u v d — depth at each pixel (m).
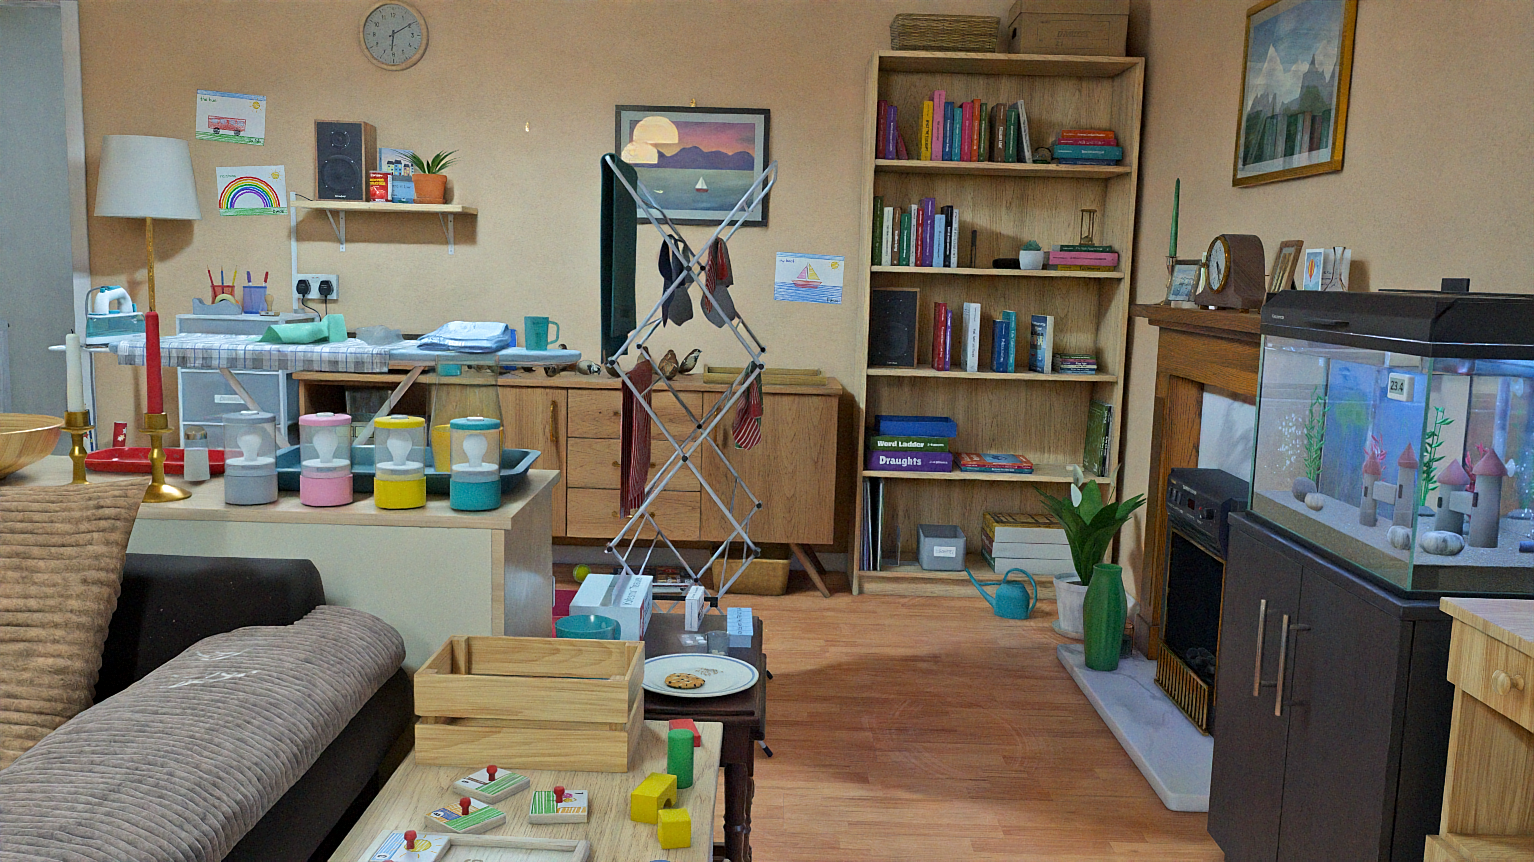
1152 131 4.176
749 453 4.276
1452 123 2.322
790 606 4.270
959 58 4.199
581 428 4.269
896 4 4.511
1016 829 2.607
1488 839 1.710
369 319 4.680
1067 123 4.528
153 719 1.281
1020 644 3.907
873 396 4.667
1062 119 4.526
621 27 4.530
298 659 1.501
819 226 4.620
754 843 2.510
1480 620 1.612
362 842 1.384
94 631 1.509
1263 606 2.128
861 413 4.352
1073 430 4.678
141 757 1.185
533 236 4.634
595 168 4.598
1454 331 1.723
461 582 1.782
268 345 3.077
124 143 4.260
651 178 4.589
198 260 4.656
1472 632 1.646
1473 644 1.643
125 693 1.367
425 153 4.596
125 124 4.591
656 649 2.089
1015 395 4.663
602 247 2.847
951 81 4.511
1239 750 2.325
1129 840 2.570
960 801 2.737
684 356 4.689
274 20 4.537
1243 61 3.319
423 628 1.792
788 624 4.054
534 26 4.532
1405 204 2.486
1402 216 2.497
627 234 3.022
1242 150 3.319
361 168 4.399
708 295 2.804
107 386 4.722
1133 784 2.854
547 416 4.264
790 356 4.686
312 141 4.594
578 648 1.744
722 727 1.766
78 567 1.508
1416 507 1.757
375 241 4.641
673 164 4.581
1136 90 4.208
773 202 4.610
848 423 4.718
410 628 1.792
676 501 4.300
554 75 4.555
